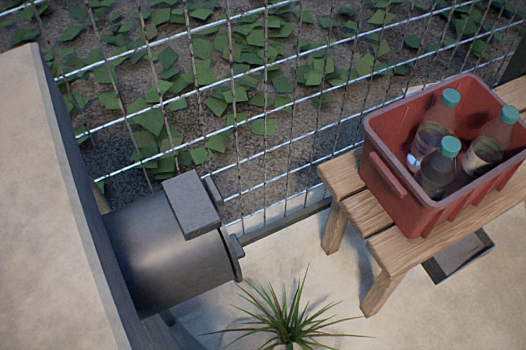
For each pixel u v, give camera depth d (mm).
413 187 753
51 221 287
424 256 856
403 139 963
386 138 919
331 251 1288
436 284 1256
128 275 388
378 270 1283
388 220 898
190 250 404
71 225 286
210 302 1229
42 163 312
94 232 311
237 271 424
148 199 432
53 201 295
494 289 1245
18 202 294
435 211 767
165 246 399
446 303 1225
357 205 917
